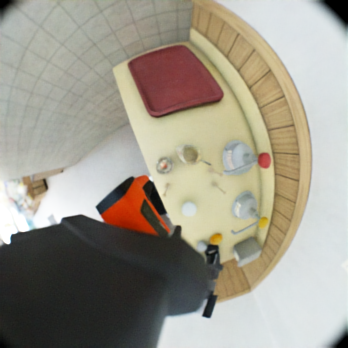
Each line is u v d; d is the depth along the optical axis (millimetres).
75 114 485
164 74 267
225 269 766
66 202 1798
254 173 345
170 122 343
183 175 386
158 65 252
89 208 1663
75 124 594
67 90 241
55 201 1947
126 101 332
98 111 648
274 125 174
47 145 495
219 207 402
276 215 257
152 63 249
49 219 2587
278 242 217
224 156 345
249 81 159
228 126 317
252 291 317
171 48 200
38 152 440
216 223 423
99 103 556
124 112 899
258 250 308
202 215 419
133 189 100
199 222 430
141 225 77
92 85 339
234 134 321
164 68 256
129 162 1328
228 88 265
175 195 409
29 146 288
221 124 320
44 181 1766
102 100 542
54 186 1771
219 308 325
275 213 265
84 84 291
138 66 257
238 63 134
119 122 1065
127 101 332
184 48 193
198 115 323
